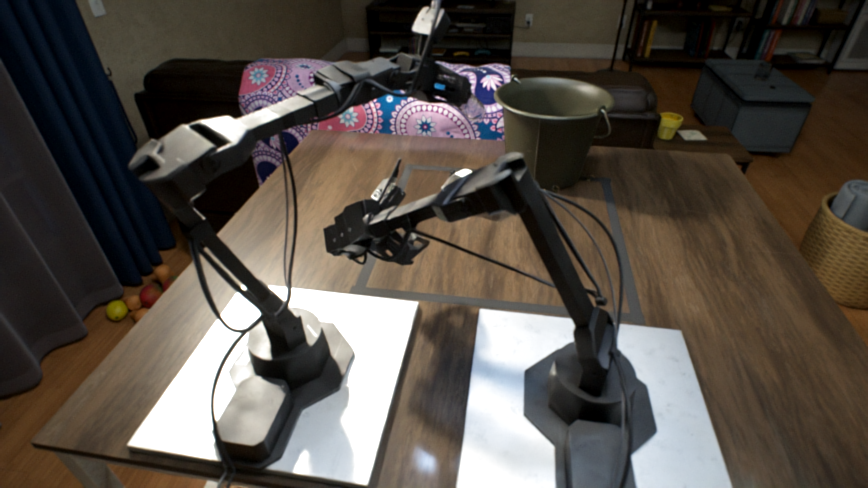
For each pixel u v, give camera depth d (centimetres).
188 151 55.8
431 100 81.5
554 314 98.0
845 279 198.1
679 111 381.7
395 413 80.0
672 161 151.0
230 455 71.3
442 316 97.9
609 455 66.5
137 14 229.9
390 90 73.4
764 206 129.6
